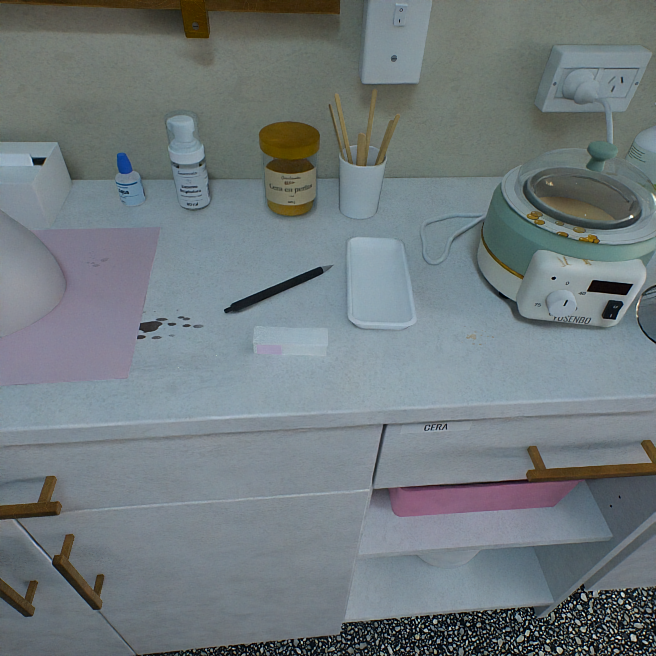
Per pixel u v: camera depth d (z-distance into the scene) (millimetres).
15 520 550
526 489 803
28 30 572
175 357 476
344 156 635
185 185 620
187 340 492
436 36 613
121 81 617
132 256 578
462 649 1066
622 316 497
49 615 761
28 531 568
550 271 467
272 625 910
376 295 542
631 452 566
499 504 840
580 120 707
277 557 690
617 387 472
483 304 547
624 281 464
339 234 630
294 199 624
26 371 455
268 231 628
